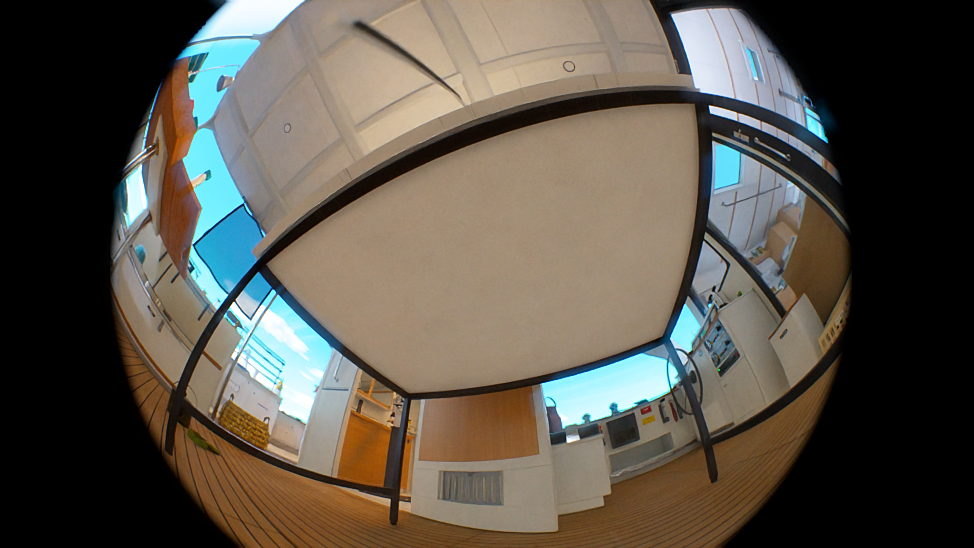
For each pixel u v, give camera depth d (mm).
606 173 420
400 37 941
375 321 719
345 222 490
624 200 455
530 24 897
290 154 1392
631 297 656
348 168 389
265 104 1024
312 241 519
